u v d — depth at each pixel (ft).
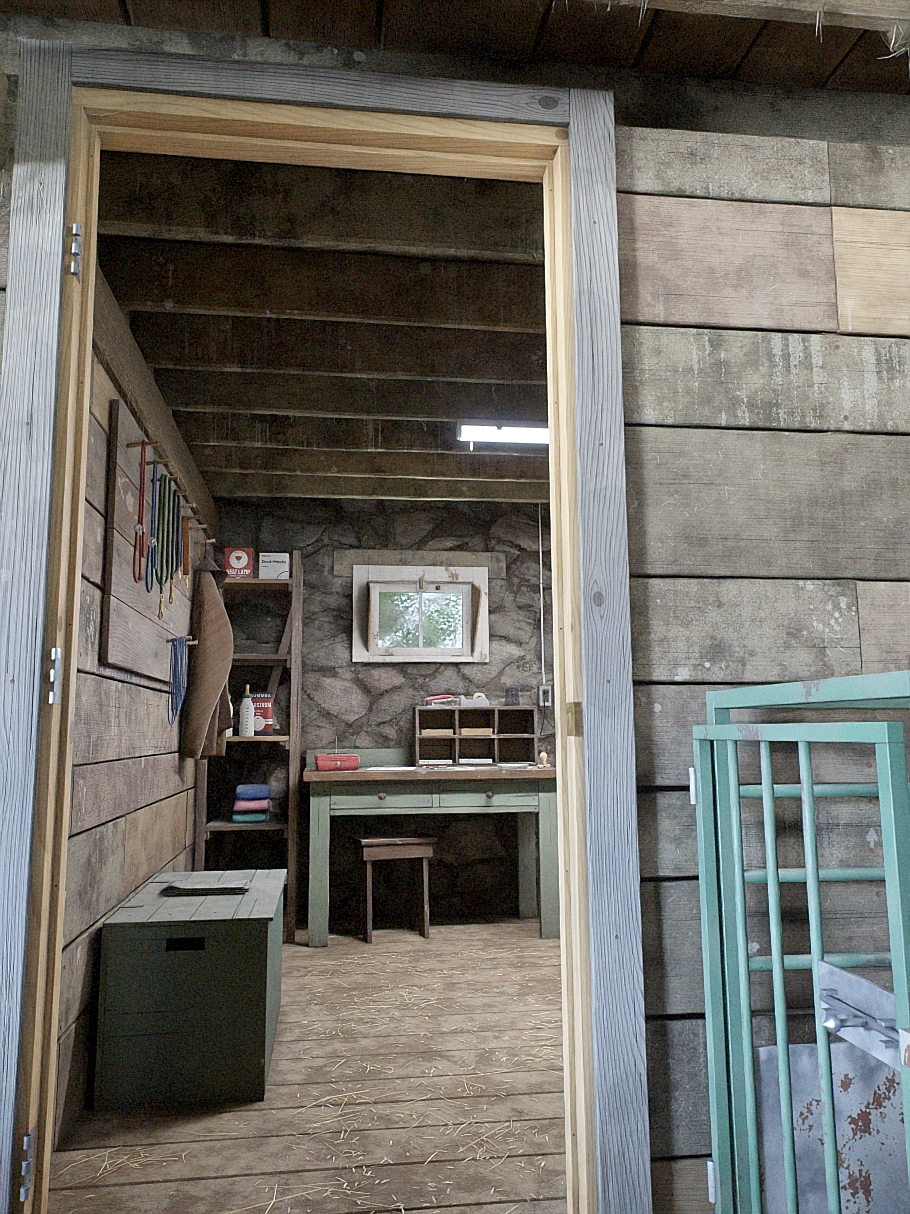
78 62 5.328
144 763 9.839
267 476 14.823
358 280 8.544
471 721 15.546
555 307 5.735
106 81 5.334
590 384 5.468
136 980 7.689
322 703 15.452
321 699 15.447
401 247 7.217
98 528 7.787
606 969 5.009
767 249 5.821
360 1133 7.069
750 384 5.673
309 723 15.402
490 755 15.445
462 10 5.753
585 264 5.571
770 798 4.304
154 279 8.292
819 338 5.778
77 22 5.762
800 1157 4.855
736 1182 4.770
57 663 4.943
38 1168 4.710
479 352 9.989
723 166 5.859
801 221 5.881
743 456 5.602
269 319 9.738
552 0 5.715
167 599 10.663
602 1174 4.861
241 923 7.860
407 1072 8.316
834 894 5.306
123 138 5.576
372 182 7.274
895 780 3.347
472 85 5.636
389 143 5.692
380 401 11.149
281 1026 9.645
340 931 14.216
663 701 5.327
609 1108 4.911
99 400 7.793
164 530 9.477
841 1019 3.445
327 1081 8.118
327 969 11.943
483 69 6.077
